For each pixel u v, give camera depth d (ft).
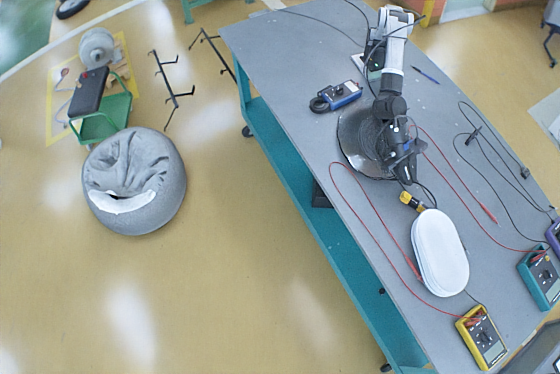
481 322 2.342
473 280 2.659
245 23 4.422
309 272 5.135
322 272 5.130
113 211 4.757
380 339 3.929
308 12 4.534
